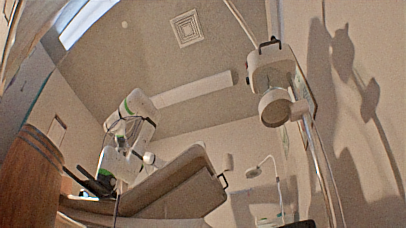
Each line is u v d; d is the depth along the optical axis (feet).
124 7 5.785
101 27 6.207
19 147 2.157
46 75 6.477
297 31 3.297
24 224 1.723
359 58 1.372
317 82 2.785
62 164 3.436
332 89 2.222
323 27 2.104
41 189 2.415
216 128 10.519
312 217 3.760
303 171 4.479
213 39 6.919
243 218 7.297
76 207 3.197
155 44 7.015
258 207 7.314
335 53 1.924
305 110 1.655
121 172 3.358
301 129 4.242
